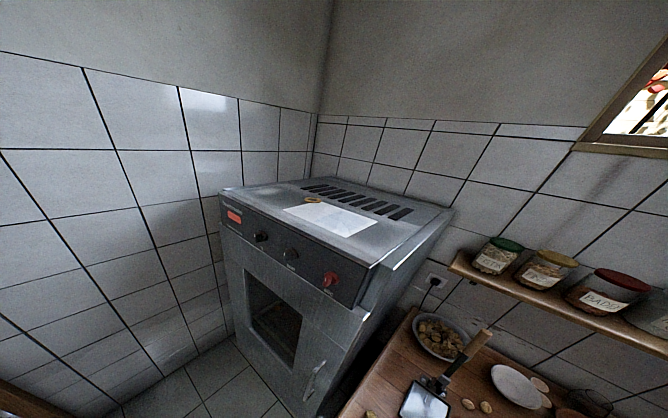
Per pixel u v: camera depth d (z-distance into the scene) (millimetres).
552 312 595
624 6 470
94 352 878
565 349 769
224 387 1258
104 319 839
